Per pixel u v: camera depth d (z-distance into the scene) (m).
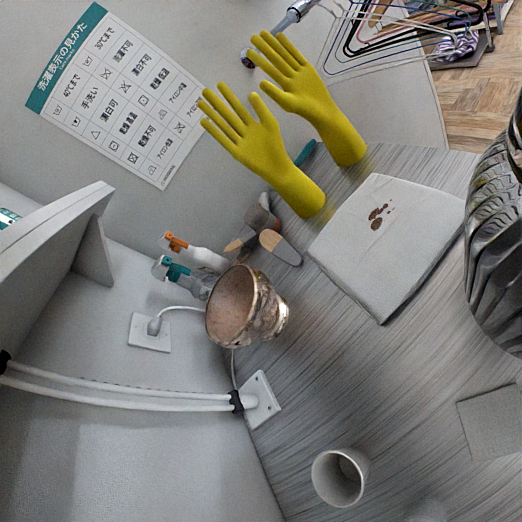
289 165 0.365
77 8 0.227
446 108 1.121
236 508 0.178
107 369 0.245
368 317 0.257
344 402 0.226
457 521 0.082
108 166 0.438
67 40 0.256
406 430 0.164
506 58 0.796
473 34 0.934
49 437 0.127
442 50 1.148
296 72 0.291
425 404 0.165
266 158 0.347
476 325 0.163
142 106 0.405
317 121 0.346
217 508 0.168
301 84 0.300
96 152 0.410
